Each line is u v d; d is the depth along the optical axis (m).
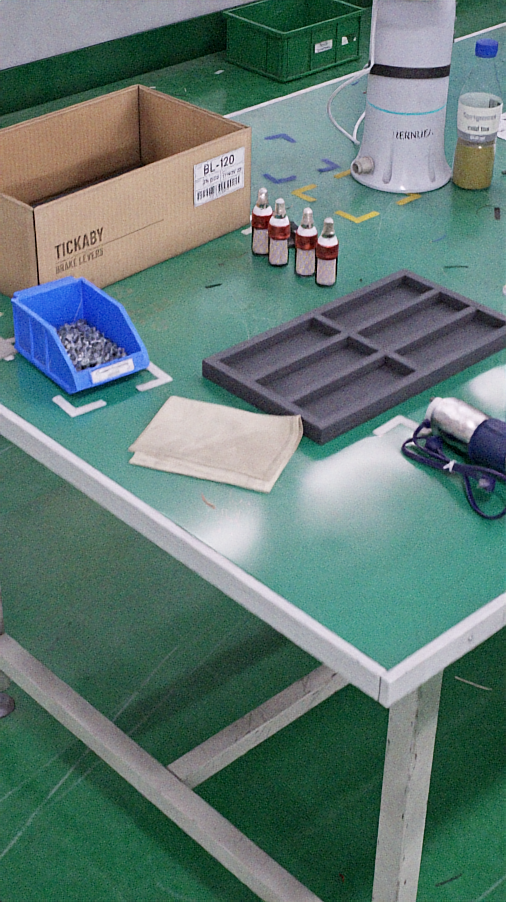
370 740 2.421
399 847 1.691
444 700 2.501
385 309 1.959
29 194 2.154
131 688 2.512
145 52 4.938
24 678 2.294
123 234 1.996
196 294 2.001
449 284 2.038
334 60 5.048
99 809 2.289
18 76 4.622
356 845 2.239
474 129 2.239
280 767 2.368
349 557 1.531
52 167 2.166
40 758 2.375
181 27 5.001
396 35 2.168
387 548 1.545
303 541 1.552
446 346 1.880
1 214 1.913
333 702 2.492
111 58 4.848
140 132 2.266
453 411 1.677
